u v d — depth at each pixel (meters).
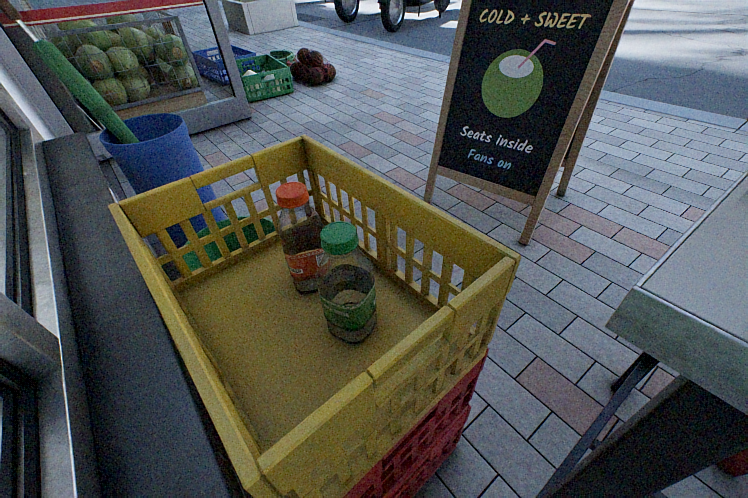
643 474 0.213
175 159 0.936
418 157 1.733
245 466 0.233
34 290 0.478
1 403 0.361
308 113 2.235
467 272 0.440
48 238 0.569
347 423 0.281
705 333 0.116
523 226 1.295
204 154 1.871
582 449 0.612
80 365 0.428
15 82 1.595
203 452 0.347
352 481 0.371
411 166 1.668
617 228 1.260
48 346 0.383
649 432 0.195
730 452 0.165
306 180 1.623
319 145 0.584
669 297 0.123
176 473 0.335
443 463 0.737
